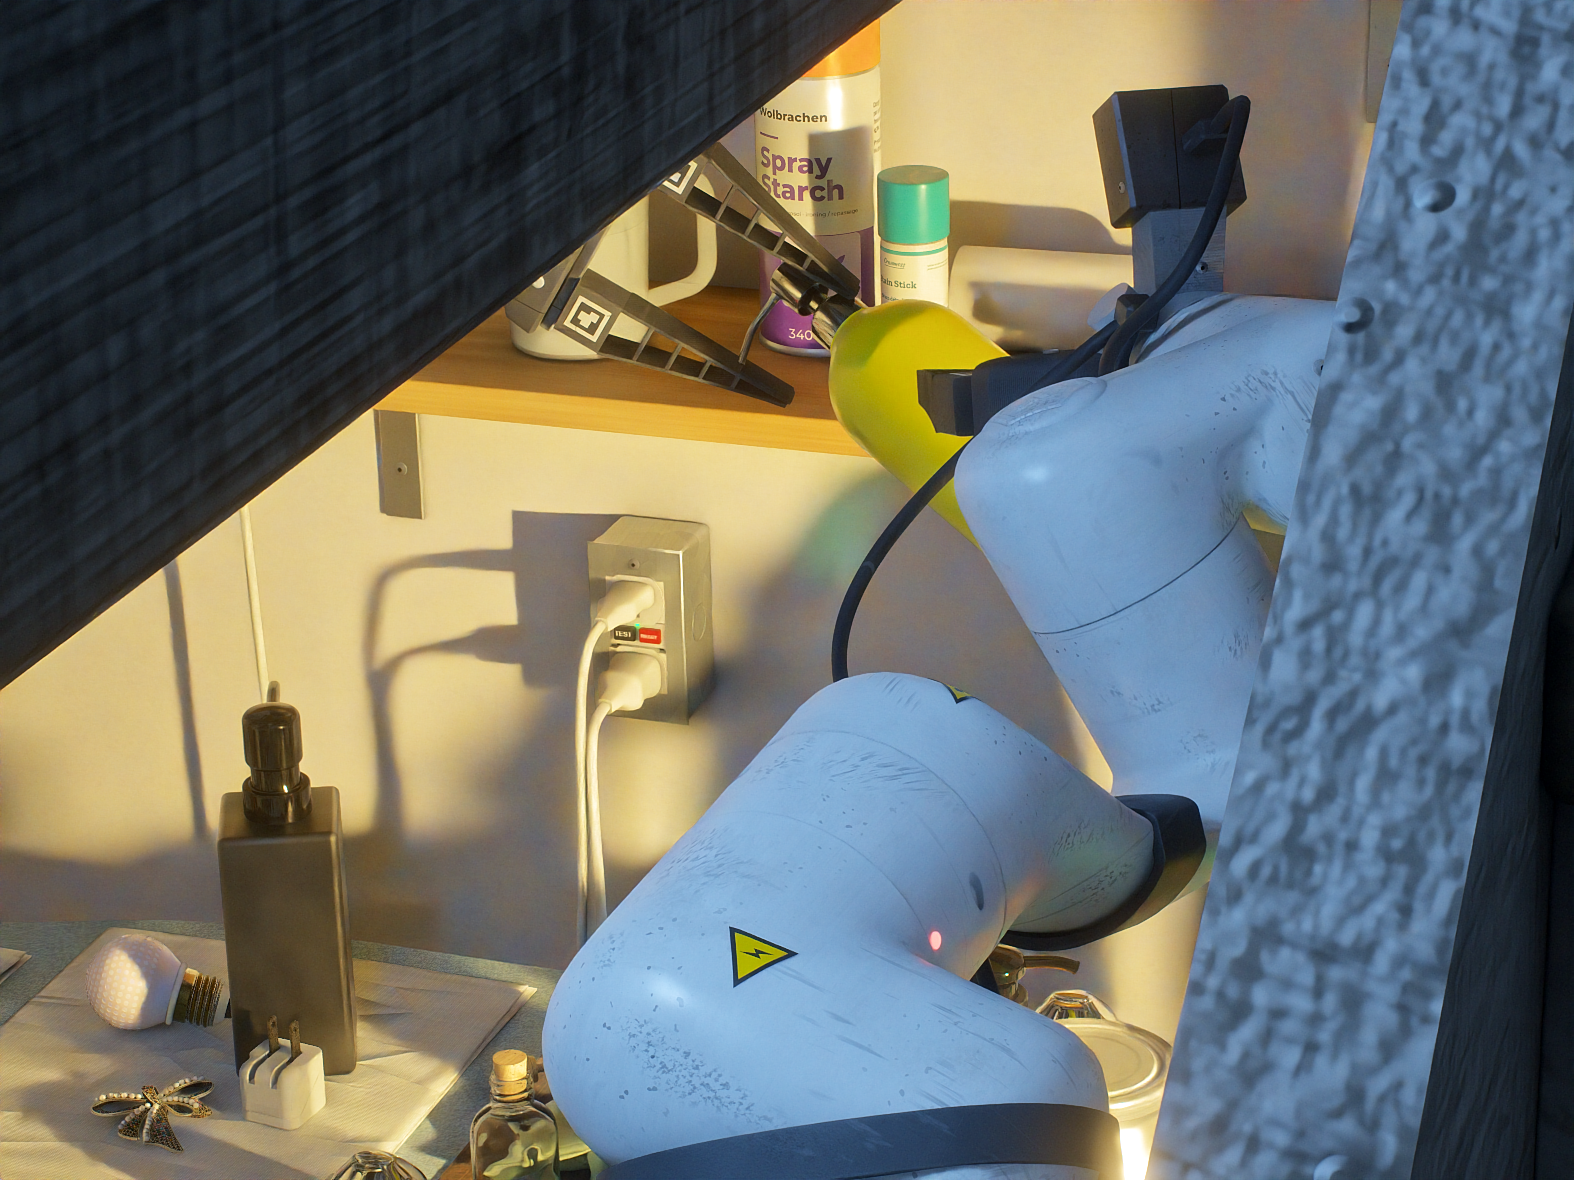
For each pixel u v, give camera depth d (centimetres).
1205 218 121.1
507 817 225.4
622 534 212.2
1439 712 58.8
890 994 95.5
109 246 25.0
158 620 228.7
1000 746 104.7
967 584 209.6
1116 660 115.8
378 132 28.6
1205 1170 55.9
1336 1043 56.4
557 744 222.4
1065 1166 94.8
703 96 35.0
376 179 28.6
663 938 96.7
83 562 25.0
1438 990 56.4
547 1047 98.1
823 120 191.6
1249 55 193.3
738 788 103.0
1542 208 63.0
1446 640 59.4
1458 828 57.7
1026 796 104.7
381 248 28.8
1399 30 65.5
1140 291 129.9
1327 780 58.6
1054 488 114.1
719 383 166.0
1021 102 198.3
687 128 34.7
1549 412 61.0
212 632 227.7
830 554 211.8
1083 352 125.5
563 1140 180.9
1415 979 56.6
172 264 25.8
